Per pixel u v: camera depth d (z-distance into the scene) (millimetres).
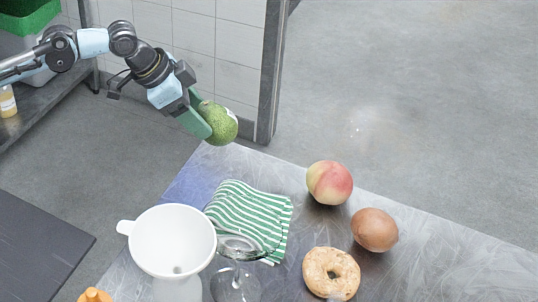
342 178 958
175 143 2433
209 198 1045
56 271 1101
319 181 970
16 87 2596
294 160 2269
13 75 825
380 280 866
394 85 2578
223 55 2230
